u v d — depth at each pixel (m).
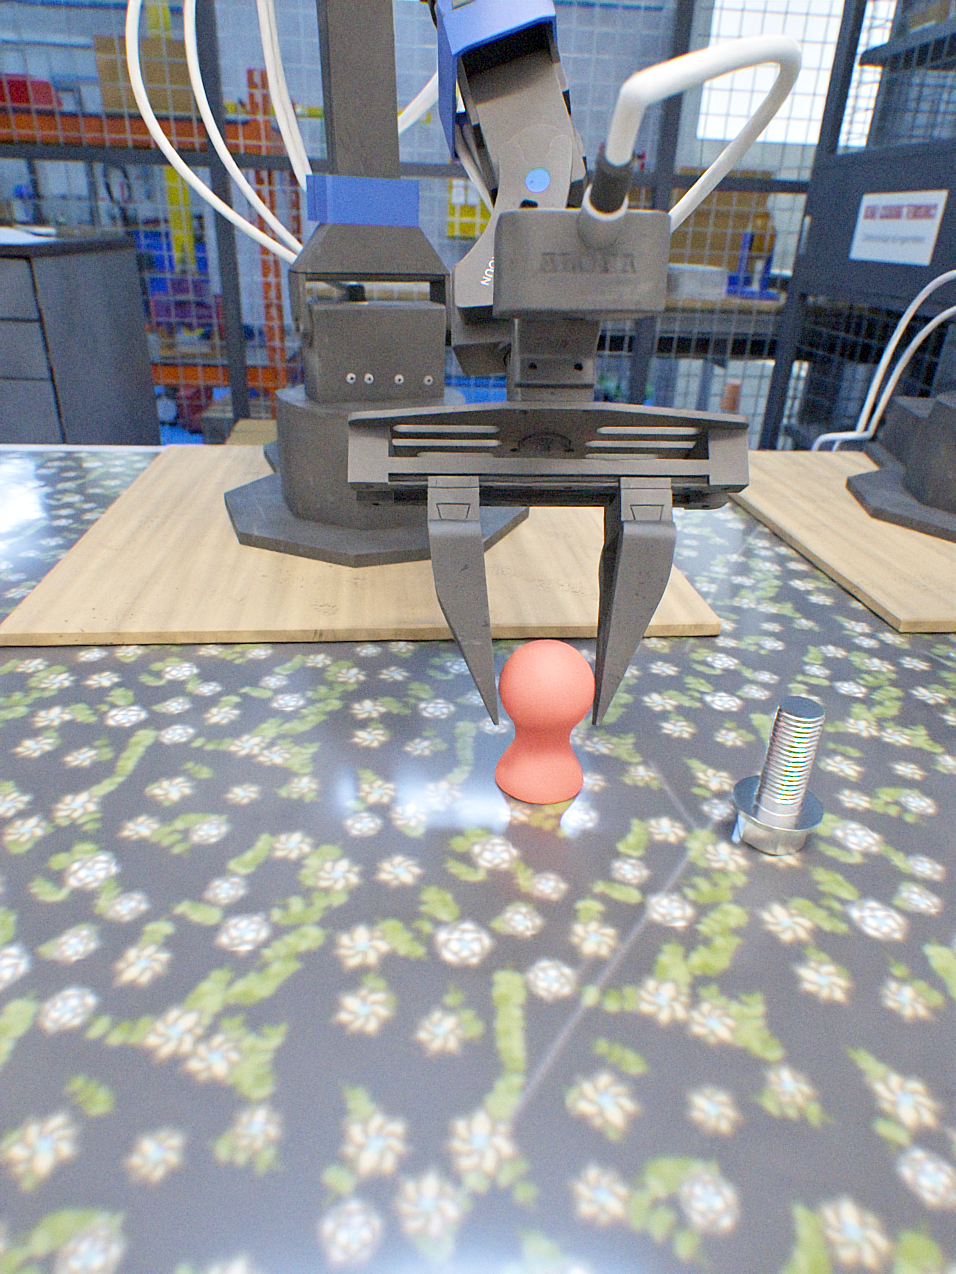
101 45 1.862
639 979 0.243
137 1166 0.190
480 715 0.370
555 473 0.304
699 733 0.363
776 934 0.260
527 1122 0.203
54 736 0.343
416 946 0.251
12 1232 0.177
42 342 1.443
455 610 0.298
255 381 2.144
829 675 0.416
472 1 0.301
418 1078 0.212
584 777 0.331
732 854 0.293
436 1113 0.204
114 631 0.412
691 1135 0.202
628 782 0.329
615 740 0.356
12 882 0.268
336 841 0.292
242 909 0.262
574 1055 0.220
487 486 0.310
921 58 1.720
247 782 0.320
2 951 0.244
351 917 0.260
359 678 0.396
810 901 0.274
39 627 0.410
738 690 0.399
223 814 0.303
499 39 0.320
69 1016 0.225
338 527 0.532
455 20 0.303
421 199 5.411
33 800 0.306
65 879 0.270
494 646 0.431
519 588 0.476
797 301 2.008
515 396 0.290
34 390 1.473
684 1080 0.215
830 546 0.560
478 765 0.336
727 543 0.587
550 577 0.493
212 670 0.397
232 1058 0.215
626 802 0.318
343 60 0.472
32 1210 0.181
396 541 0.512
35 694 0.372
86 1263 0.172
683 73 0.175
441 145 5.280
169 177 5.255
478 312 0.310
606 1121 0.204
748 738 0.361
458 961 0.246
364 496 0.327
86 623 0.416
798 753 0.278
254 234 0.505
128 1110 0.202
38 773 0.320
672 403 4.612
